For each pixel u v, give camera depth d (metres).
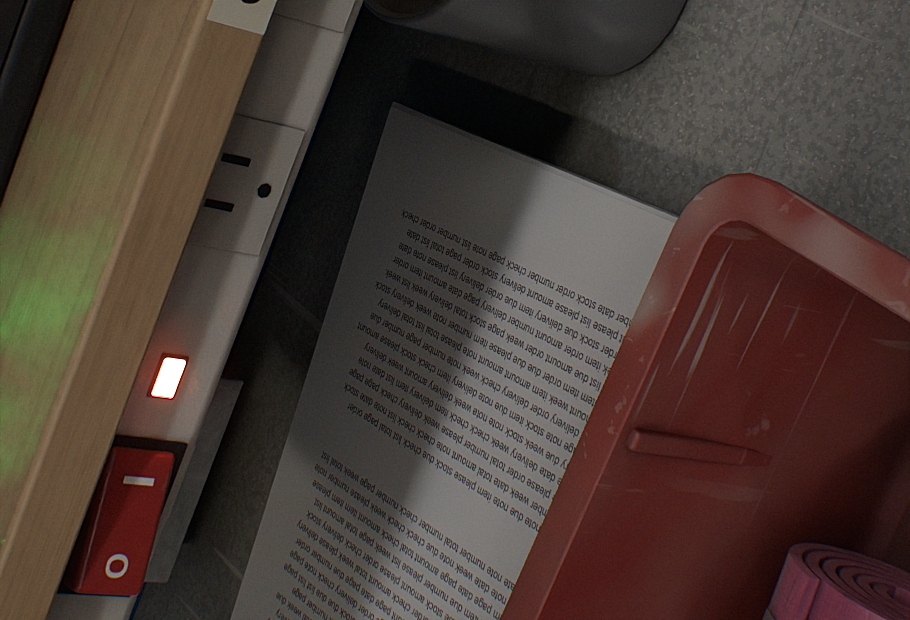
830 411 0.532
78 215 0.458
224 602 0.802
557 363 0.654
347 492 0.726
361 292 0.744
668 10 0.660
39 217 0.472
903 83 0.589
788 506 0.537
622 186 0.673
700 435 0.510
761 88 0.632
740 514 0.528
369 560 0.708
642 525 0.511
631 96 0.678
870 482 0.551
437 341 0.704
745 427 0.517
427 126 0.734
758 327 0.506
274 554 0.753
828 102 0.610
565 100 0.704
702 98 0.652
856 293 0.520
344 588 0.716
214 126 0.446
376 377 0.727
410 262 0.725
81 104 0.468
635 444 0.495
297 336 0.800
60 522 0.459
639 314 0.496
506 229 0.687
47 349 0.456
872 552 0.557
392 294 0.729
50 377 0.453
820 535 0.549
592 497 0.498
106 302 0.445
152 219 0.445
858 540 0.557
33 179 0.479
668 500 0.512
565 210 0.666
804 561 0.525
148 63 0.447
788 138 0.619
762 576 0.542
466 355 0.690
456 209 0.711
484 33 0.638
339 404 0.740
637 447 0.495
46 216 0.470
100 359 0.450
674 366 0.496
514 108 0.725
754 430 0.519
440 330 0.704
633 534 0.510
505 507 0.659
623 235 0.642
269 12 0.443
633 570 0.515
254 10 0.441
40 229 0.471
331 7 0.471
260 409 0.810
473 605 0.661
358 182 0.790
